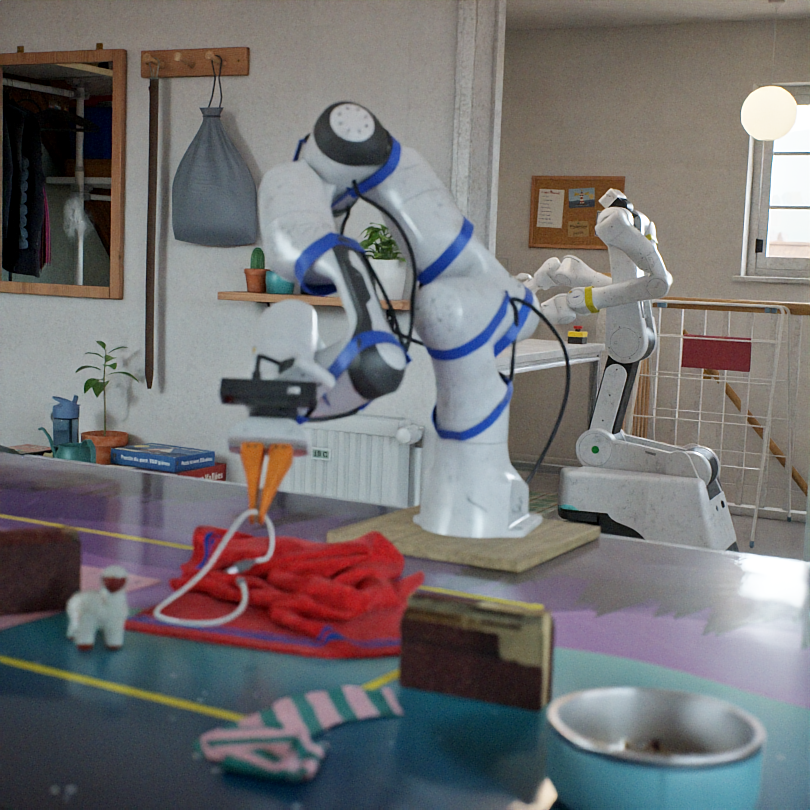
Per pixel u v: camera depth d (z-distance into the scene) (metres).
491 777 1.153
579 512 5.035
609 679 1.438
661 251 7.401
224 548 1.801
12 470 2.608
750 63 7.114
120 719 1.261
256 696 1.340
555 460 7.757
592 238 7.558
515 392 7.847
